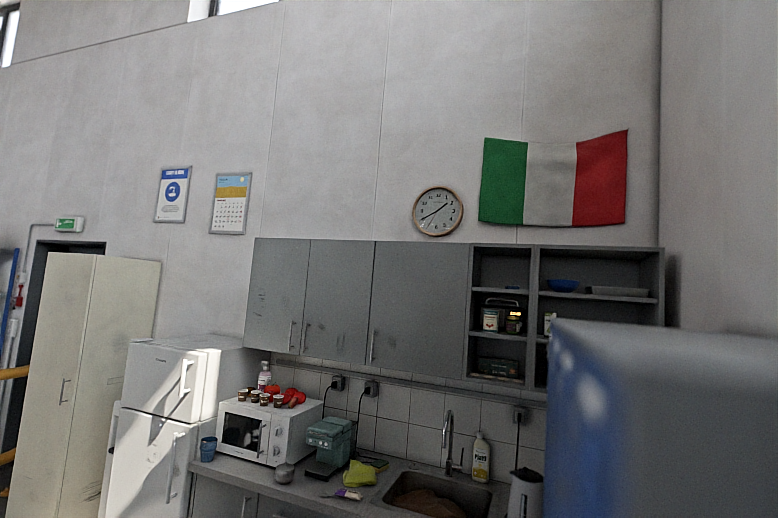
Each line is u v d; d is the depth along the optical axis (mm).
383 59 2527
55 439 2475
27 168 3811
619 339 480
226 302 2750
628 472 254
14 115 4004
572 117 2073
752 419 234
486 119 2238
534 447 1954
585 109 2055
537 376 1958
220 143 2947
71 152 3590
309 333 2107
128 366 2185
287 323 2164
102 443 2651
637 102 1971
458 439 2087
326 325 2076
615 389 301
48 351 2600
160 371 2097
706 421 242
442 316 1862
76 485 2508
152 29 3385
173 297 2933
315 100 2681
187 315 2864
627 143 1965
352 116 2560
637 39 2005
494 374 1888
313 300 2122
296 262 2190
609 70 2035
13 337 3564
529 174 2090
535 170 2078
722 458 237
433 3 2446
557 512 750
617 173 1957
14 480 2570
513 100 2195
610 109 2012
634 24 2018
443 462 2101
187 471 1970
